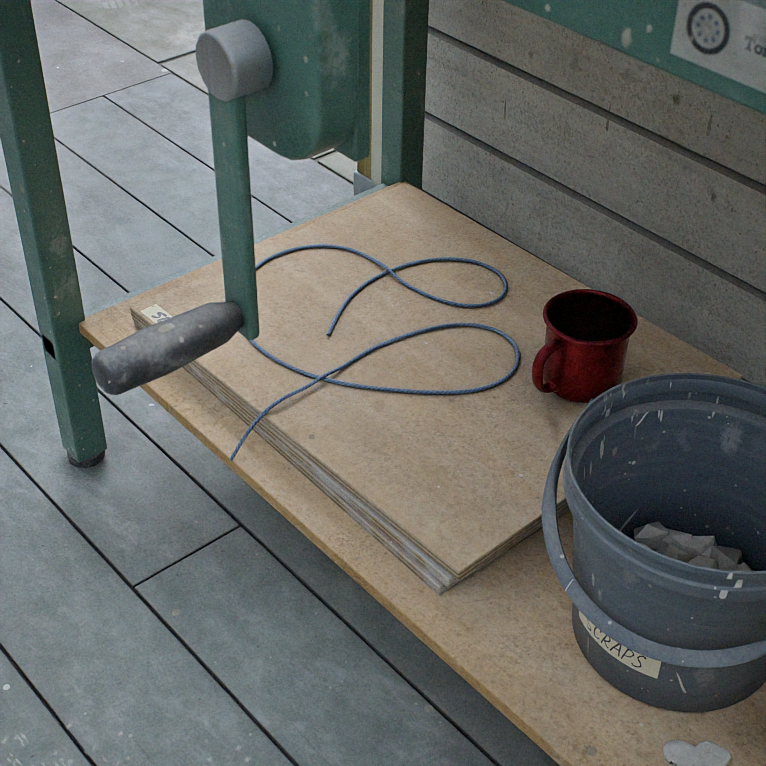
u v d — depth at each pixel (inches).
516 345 50.46
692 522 42.61
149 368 29.65
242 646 50.59
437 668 49.86
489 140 63.08
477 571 43.10
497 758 46.69
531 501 43.77
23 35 45.48
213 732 47.41
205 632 51.12
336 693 48.87
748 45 20.76
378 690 49.00
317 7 25.57
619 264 59.60
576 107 57.52
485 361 49.85
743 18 20.62
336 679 49.39
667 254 56.95
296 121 27.82
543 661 40.16
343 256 55.54
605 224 59.22
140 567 53.81
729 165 52.18
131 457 59.16
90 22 97.90
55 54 92.97
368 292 53.42
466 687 49.17
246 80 27.06
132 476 58.16
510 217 64.30
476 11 59.96
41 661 49.88
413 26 58.43
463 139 64.60
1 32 44.85
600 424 39.44
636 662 37.64
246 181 28.81
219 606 52.19
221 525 55.80
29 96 46.87
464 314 52.28
